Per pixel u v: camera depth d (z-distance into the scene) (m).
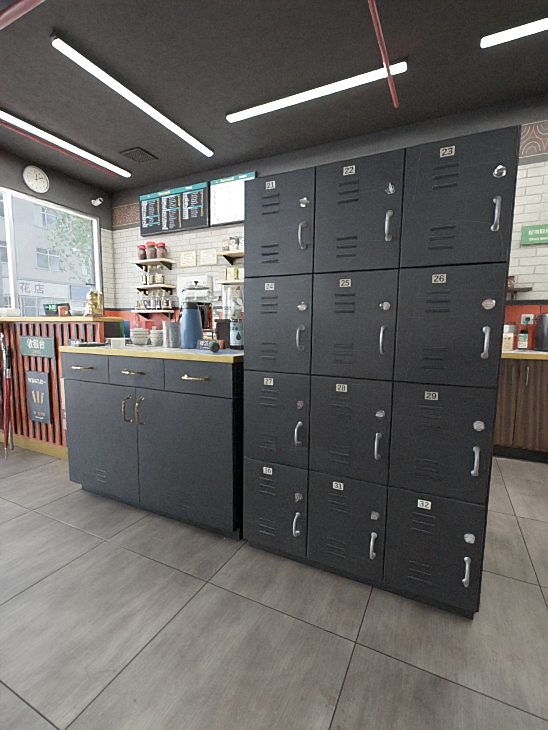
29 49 2.555
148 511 1.962
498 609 1.302
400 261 1.196
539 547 1.676
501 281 1.073
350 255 1.267
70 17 2.285
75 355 2.000
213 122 3.443
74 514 1.923
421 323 1.185
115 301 5.502
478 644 1.157
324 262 1.312
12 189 4.151
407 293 1.195
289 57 2.603
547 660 1.103
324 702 0.972
